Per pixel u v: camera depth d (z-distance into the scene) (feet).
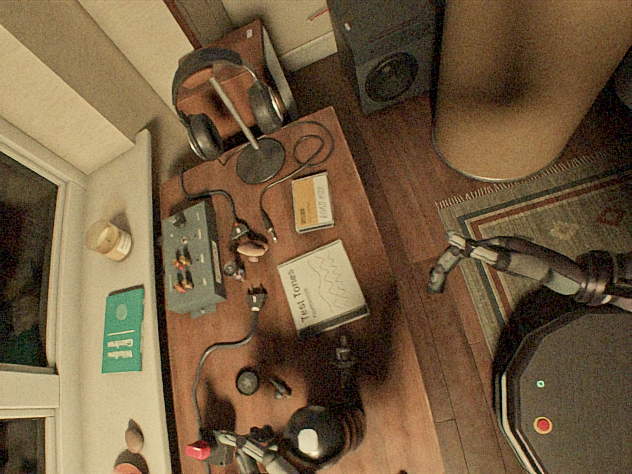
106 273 2.349
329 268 1.834
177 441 2.151
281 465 1.164
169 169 3.061
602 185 3.518
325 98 5.576
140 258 2.230
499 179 4.023
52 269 2.298
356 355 1.697
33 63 1.798
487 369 3.689
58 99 2.060
